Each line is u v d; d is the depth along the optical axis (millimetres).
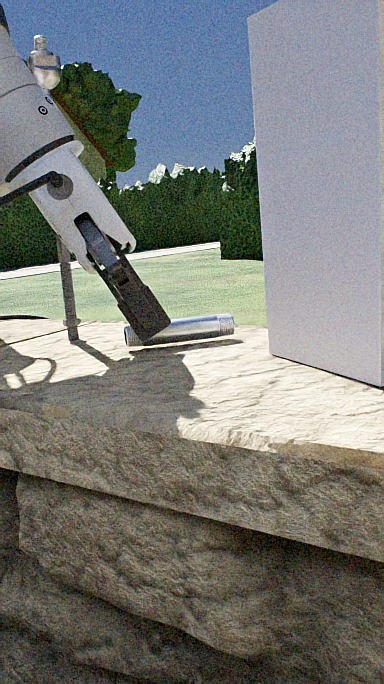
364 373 413
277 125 465
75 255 531
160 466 357
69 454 401
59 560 445
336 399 385
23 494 459
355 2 379
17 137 524
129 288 552
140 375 489
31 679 515
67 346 643
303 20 422
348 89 394
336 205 417
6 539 510
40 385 485
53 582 466
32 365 565
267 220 495
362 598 327
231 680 404
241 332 635
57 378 503
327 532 301
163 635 429
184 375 477
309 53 421
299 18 426
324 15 404
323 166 424
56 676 505
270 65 461
